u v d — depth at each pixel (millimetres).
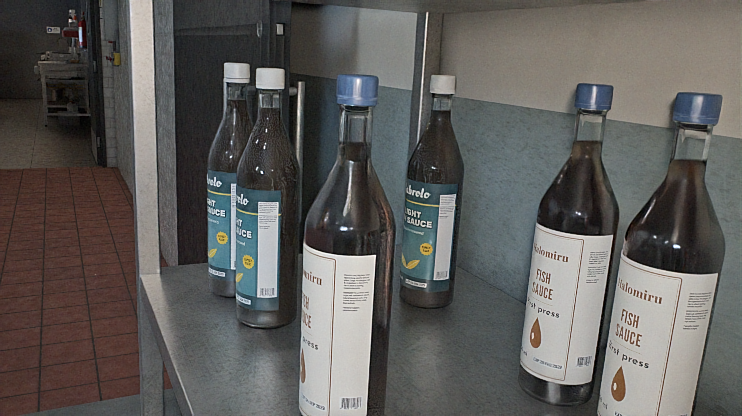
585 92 533
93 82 6261
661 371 469
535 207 800
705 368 599
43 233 4162
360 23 1221
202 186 1736
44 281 3346
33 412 2175
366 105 447
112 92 6298
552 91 761
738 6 550
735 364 571
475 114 903
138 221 834
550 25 758
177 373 604
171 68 3190
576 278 547
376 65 1171
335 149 1366
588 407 582
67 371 2455
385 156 1159
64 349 2627
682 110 451
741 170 556
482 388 606
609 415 503
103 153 6385
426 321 752
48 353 2586
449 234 767
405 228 785
